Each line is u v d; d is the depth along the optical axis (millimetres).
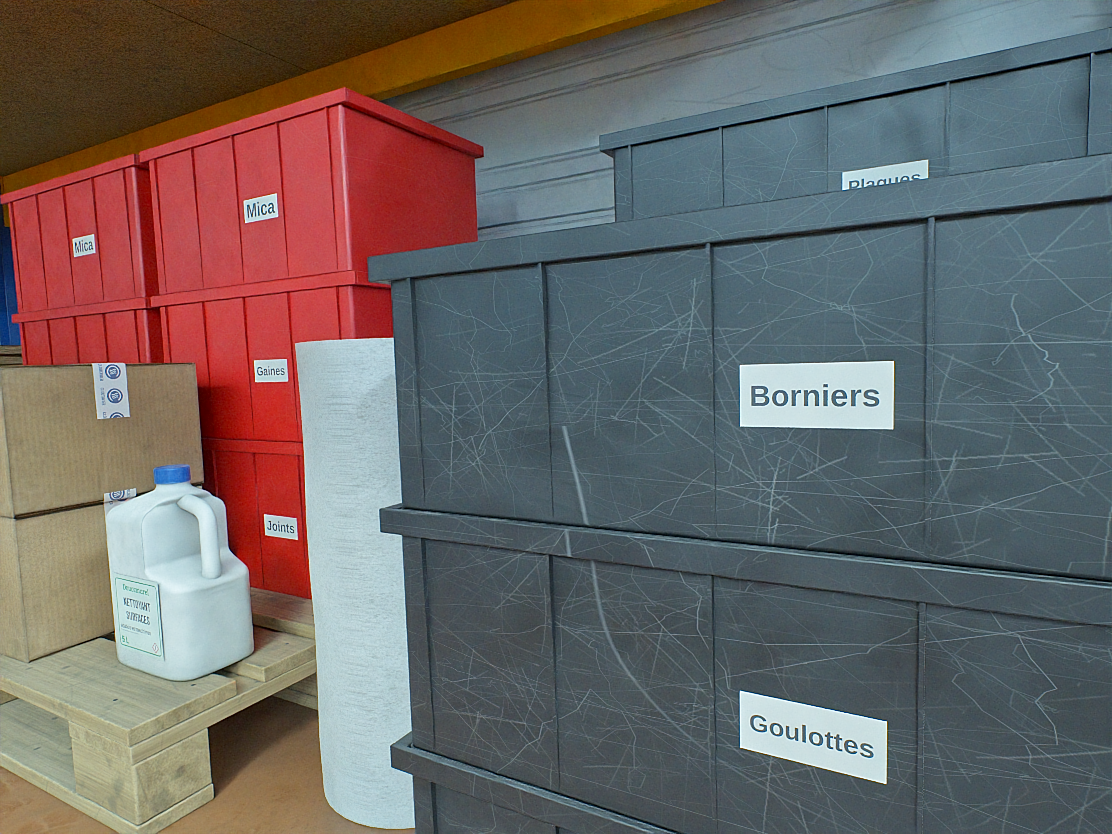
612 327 493
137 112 2155
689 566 473
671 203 935
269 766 992
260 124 1213
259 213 1243
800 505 439
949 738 408
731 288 448
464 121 1771
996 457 384
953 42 1236
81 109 2116
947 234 386
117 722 843
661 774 504
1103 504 362
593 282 497
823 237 418
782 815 462
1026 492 378
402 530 602
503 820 582
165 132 2237
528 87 1670
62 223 1577
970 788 405
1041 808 388
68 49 1726
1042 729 384
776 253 432
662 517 486
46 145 2434
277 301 1240
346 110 1133
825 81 1345
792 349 433
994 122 749
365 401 805
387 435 808
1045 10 1167
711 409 459
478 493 565
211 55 1783
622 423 495
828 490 429
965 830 408
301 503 1253
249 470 1321
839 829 444
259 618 1204
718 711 478
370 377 801
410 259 571
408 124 1238
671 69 1493
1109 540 362
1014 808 394
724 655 472
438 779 607
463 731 596
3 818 894
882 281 404
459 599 585
